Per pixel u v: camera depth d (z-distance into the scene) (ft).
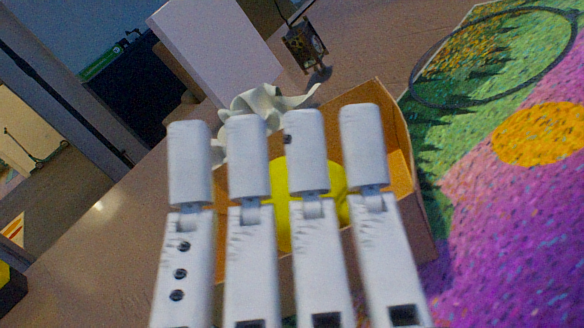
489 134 1.004
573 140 0.853
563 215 0.749
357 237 0.419
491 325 0.683
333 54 2.030
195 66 1.963
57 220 12.858
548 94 0.989
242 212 0.446
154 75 8.999
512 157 0.913
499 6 1.423
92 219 2.314
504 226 0.801
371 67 1.679
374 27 1.979
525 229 0.771
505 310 0.687
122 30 9.544
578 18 1.131
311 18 2.742
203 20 1.983
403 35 1.726
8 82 9.015
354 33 2.075
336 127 1.163
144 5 9.717
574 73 0.990
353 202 0.446
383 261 0.390
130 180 2.436
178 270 0.395
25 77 9.203
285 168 0.959
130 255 1.694
